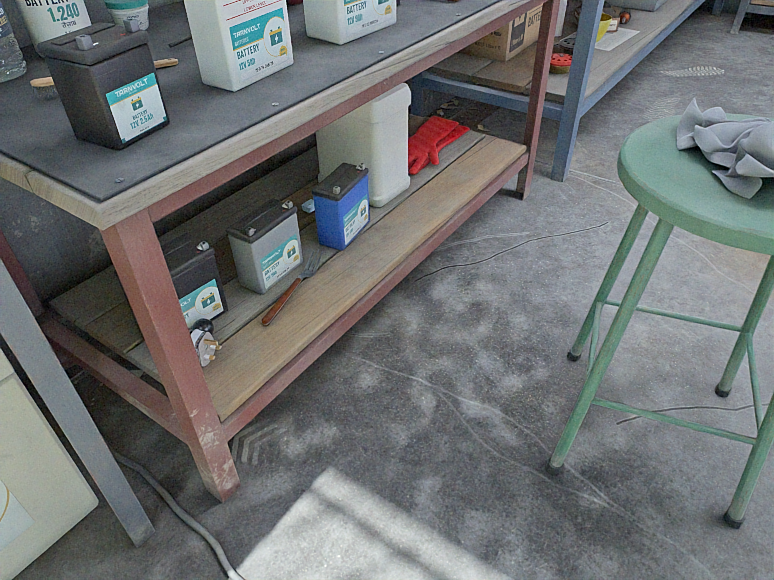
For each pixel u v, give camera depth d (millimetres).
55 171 575
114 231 581
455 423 1017
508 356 1135
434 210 1241
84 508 886
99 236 1136
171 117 668
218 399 863
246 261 1004
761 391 1057
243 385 882
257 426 1021
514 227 1470
